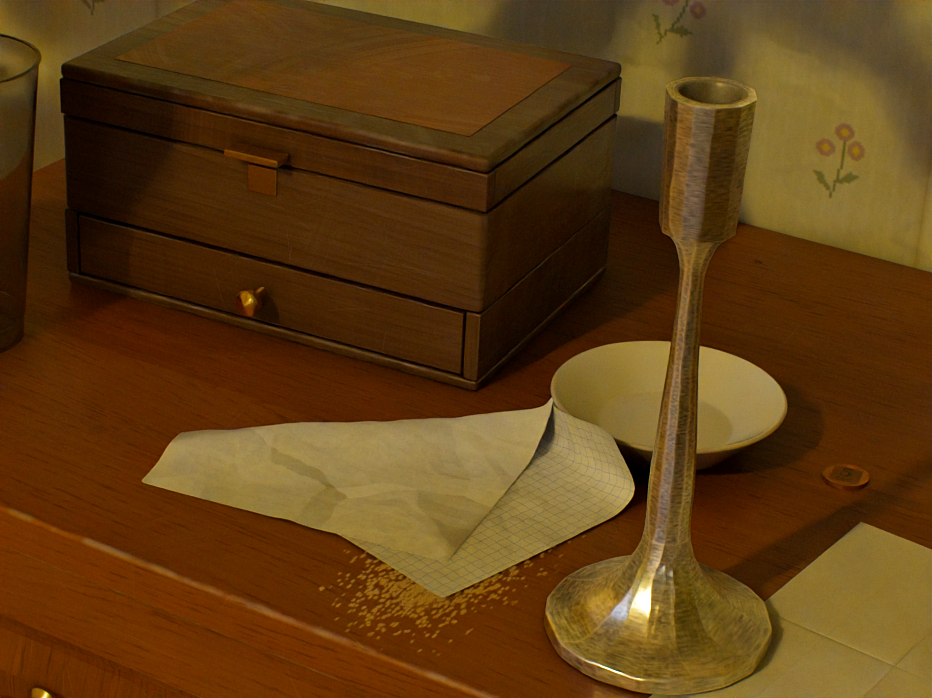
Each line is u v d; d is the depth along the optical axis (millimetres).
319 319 1052
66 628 942
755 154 1212
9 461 949
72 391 1010
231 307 1074
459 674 821
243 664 891
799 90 1183
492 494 939
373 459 956
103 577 897
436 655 832
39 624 951
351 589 870
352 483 943
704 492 952
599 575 862
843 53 1161
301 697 881
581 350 1072
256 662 887
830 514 940
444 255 1003
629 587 833
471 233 991
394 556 891
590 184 1099
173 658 913
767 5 1173
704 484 959
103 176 1077
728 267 1170
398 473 951
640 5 1213
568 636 833
